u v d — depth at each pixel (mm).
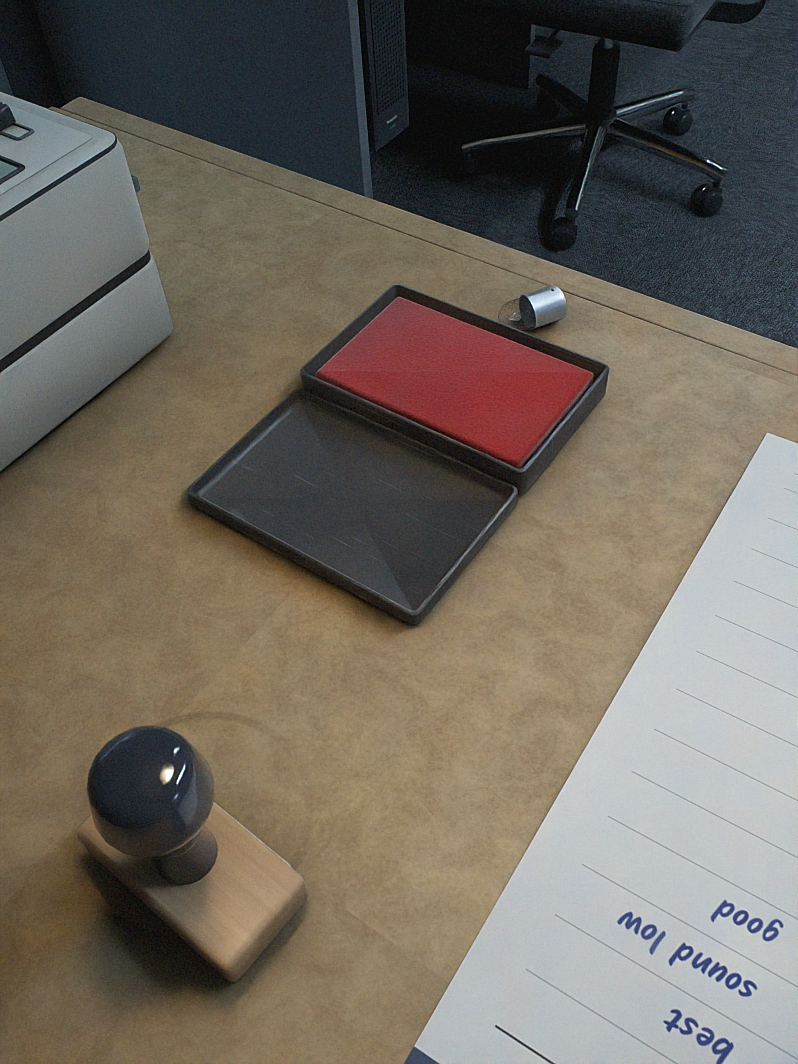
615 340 443
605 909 284
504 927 282
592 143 2018
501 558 368
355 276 482
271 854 282
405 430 398
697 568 360
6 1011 275
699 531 371
